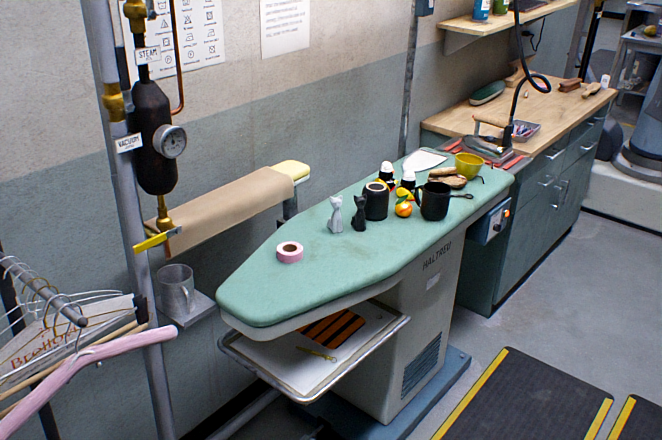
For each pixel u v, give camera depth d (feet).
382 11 6.970
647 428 7.391
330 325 5.951
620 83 17.666
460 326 9.059
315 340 5.752
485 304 9.157
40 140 4.276
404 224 5.869
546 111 9.105
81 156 4.574
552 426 7.382
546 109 9.187
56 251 4.690
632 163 11.675
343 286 4.959
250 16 5.416
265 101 5.954
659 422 7.479
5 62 3.907
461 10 8.435
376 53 7.169
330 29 6.351
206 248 6.022
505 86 9.796
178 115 5.165
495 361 8.385
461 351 8.290
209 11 5.027
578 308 9.517
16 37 3.907
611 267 10.566
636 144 11.575
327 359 5.515
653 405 7.735
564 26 11.957
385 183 6.400
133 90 3.862
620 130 12.374
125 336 3.907
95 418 5.636
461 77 9.162
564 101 9.549
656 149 11.240
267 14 5.554
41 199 4.439
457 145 7.803
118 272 5.246
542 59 11.631
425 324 6.925
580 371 8.281
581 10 10.392
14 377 3.569
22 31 3.923
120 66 3.520
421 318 6.759
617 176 11.609
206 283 6.205
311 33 6.138
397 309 6.210
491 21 8.162
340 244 5.518
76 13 4.162
